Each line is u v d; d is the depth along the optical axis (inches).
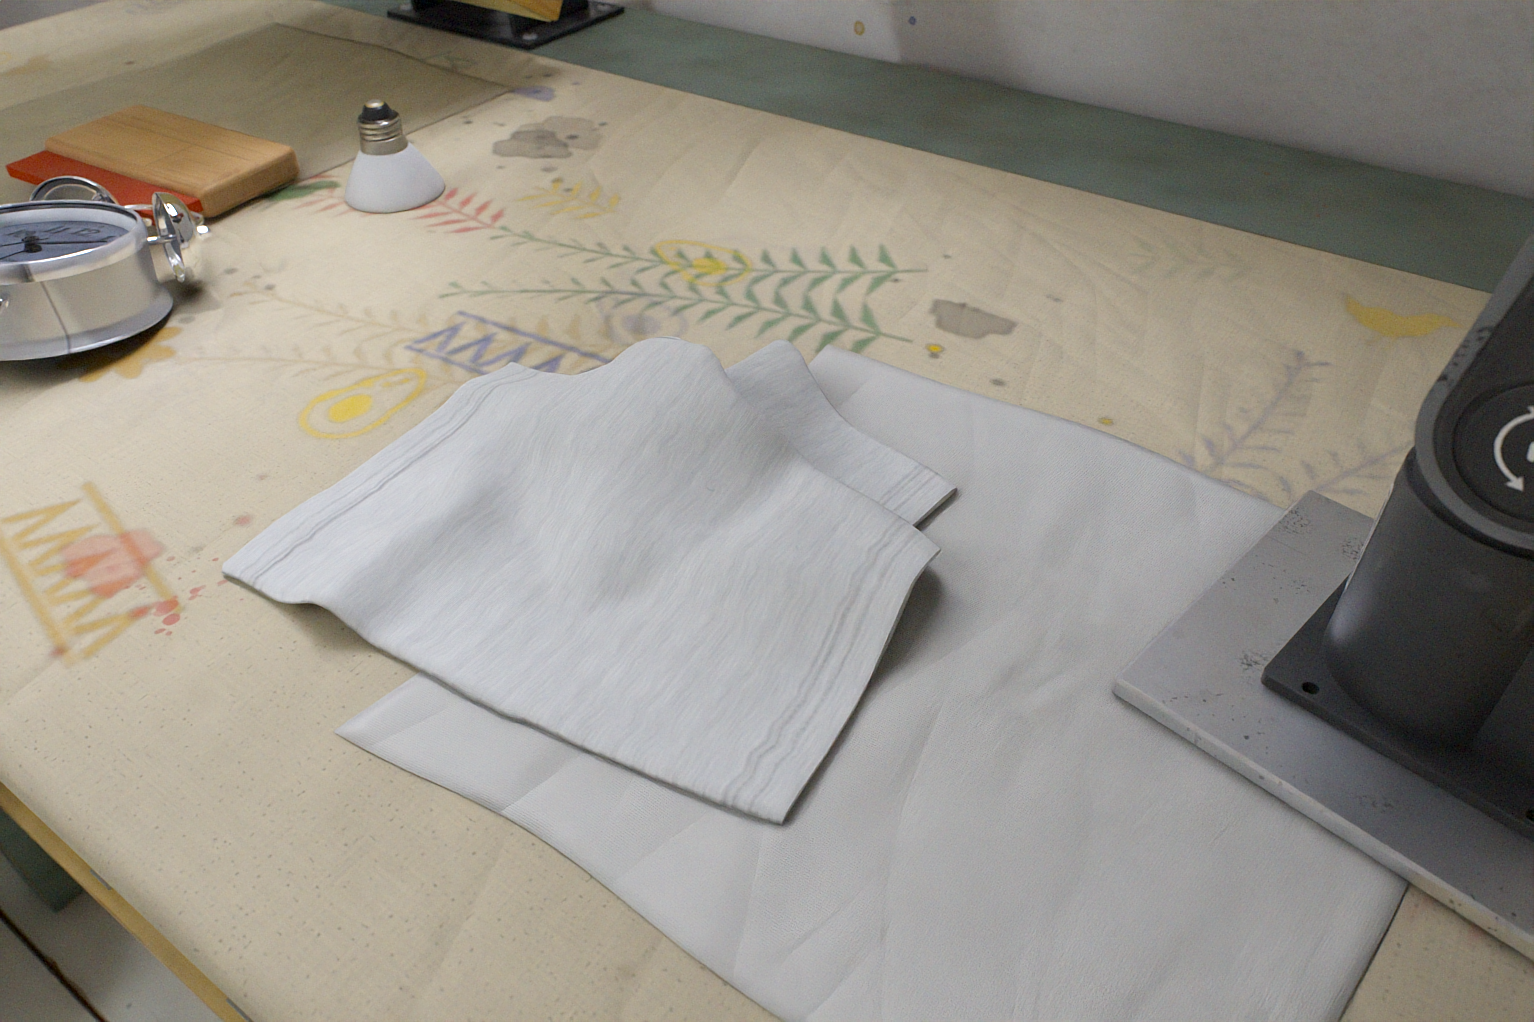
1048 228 25.88
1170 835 13.47
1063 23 32.34
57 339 21.26
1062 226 25.95
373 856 13.45
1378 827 13.12
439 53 36.13
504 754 14.54
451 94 33.14
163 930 13.08
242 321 23.23
